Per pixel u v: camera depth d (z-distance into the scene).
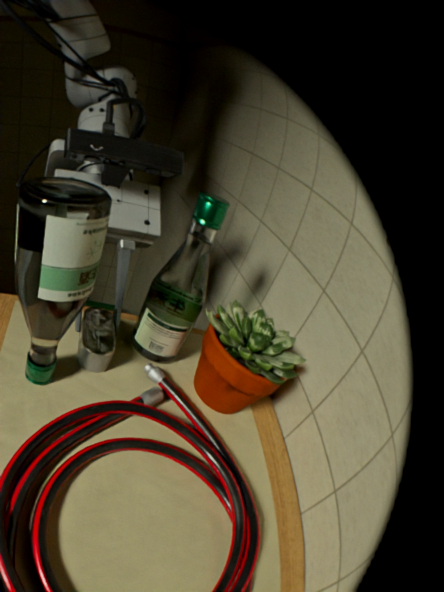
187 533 0.228
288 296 0.307
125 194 0.320
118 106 0.299
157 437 0.291
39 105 0.785
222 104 0.399
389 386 0.123
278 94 0.188
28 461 0.275
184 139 0.648
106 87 0.304
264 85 0.213
